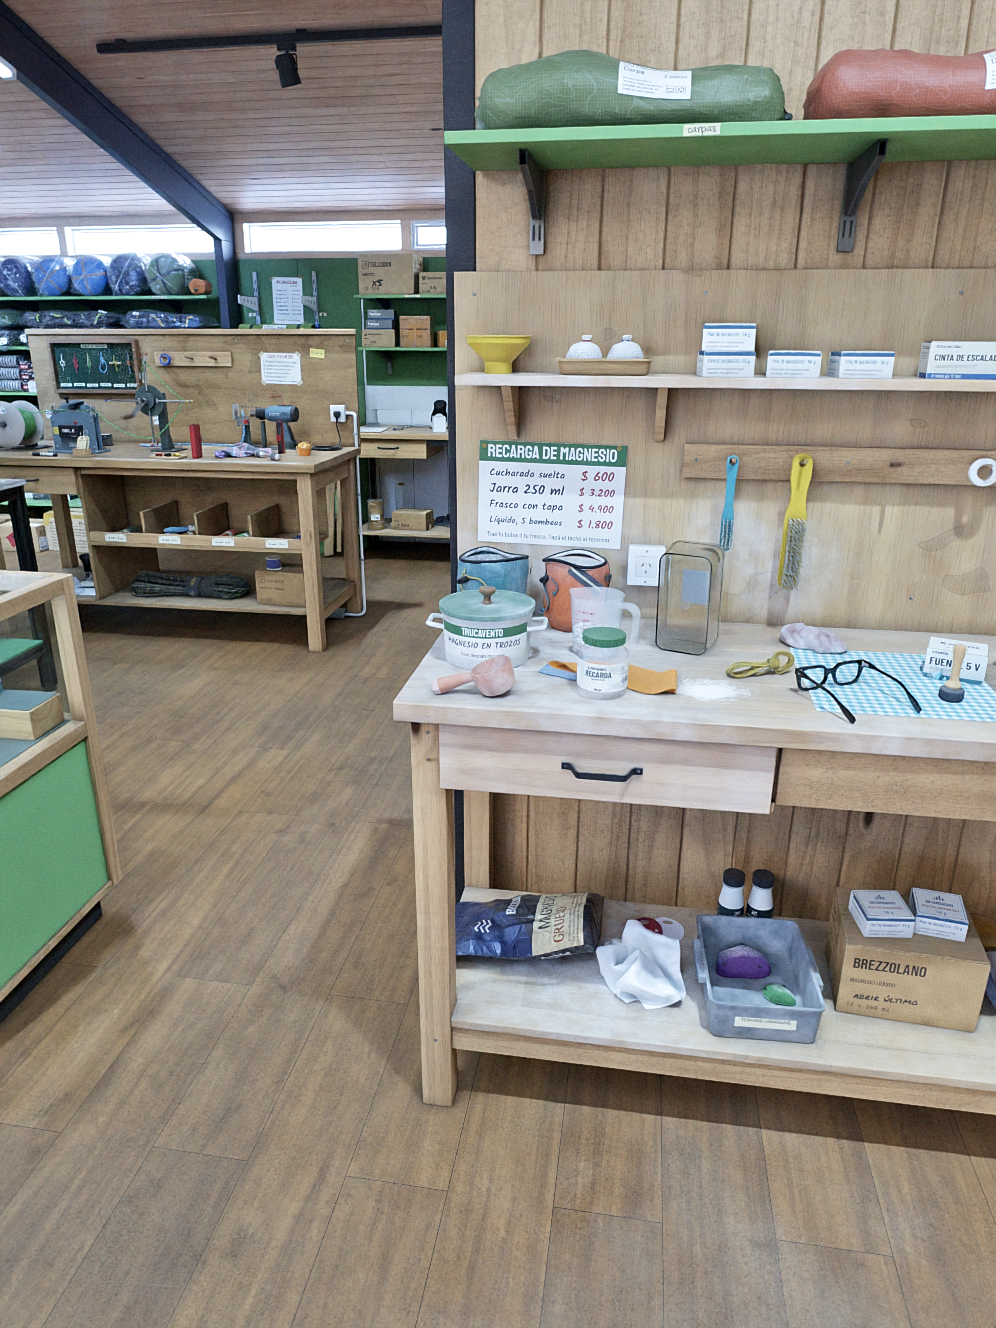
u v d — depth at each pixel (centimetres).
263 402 460.9
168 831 274.5
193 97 446.5
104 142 450.9
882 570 177.7
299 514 409.0
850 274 161.2
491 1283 143.5
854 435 170.1
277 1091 180.1
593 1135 170.4
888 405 167.4
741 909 190.9
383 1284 143.3
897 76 132.3
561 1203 156.9
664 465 177.7
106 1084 181.5
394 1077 183.6
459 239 171.0
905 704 144.5
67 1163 164.1
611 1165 164.2
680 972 182.3
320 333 443.4
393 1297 141.4
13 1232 151.3
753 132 134.4
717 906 193.7
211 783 304.1
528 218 167.9
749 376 158.5
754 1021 162.9
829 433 170.7
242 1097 178.6
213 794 296.8
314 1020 198.9
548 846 212.9
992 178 154.0
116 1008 202.1
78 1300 140.6
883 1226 152.8
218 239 578.2
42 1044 191.7
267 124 470.6
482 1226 152.8
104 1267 145.7
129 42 398.4
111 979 211.3
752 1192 159.0
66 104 419.8
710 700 146.1
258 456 420.4
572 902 186.2
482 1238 150.7
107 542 430.4
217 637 451.1
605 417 176.4
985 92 130.9
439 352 599.1
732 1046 163.3
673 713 141.0
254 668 409.2
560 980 180.0
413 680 154.2
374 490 632.5
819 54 152.1
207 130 479.8
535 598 191.2
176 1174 162.1
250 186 548.1
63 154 515.0
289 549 416.5
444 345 577.2
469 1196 158.1
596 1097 178.9
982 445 167.1
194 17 381.0
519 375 162.4
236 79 428.3
